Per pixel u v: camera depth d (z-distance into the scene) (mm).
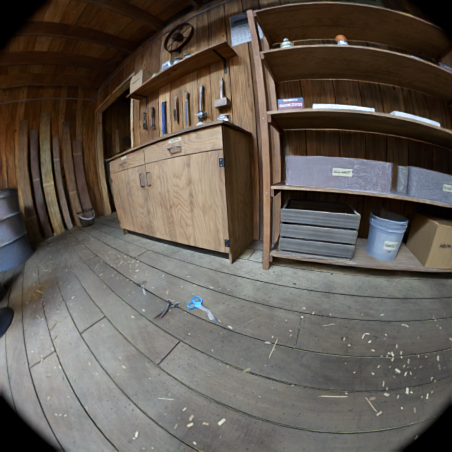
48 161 1544
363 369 293
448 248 387
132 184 1289
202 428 211
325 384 298
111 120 2577
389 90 553
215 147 841
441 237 413
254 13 465
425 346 221
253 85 995
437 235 429
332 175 697
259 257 1119
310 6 331
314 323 550
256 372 393
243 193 1118
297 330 535
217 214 966
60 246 1358
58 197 1920
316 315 593
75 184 2059
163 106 1353
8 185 1005
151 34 1155
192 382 360
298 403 262
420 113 479
